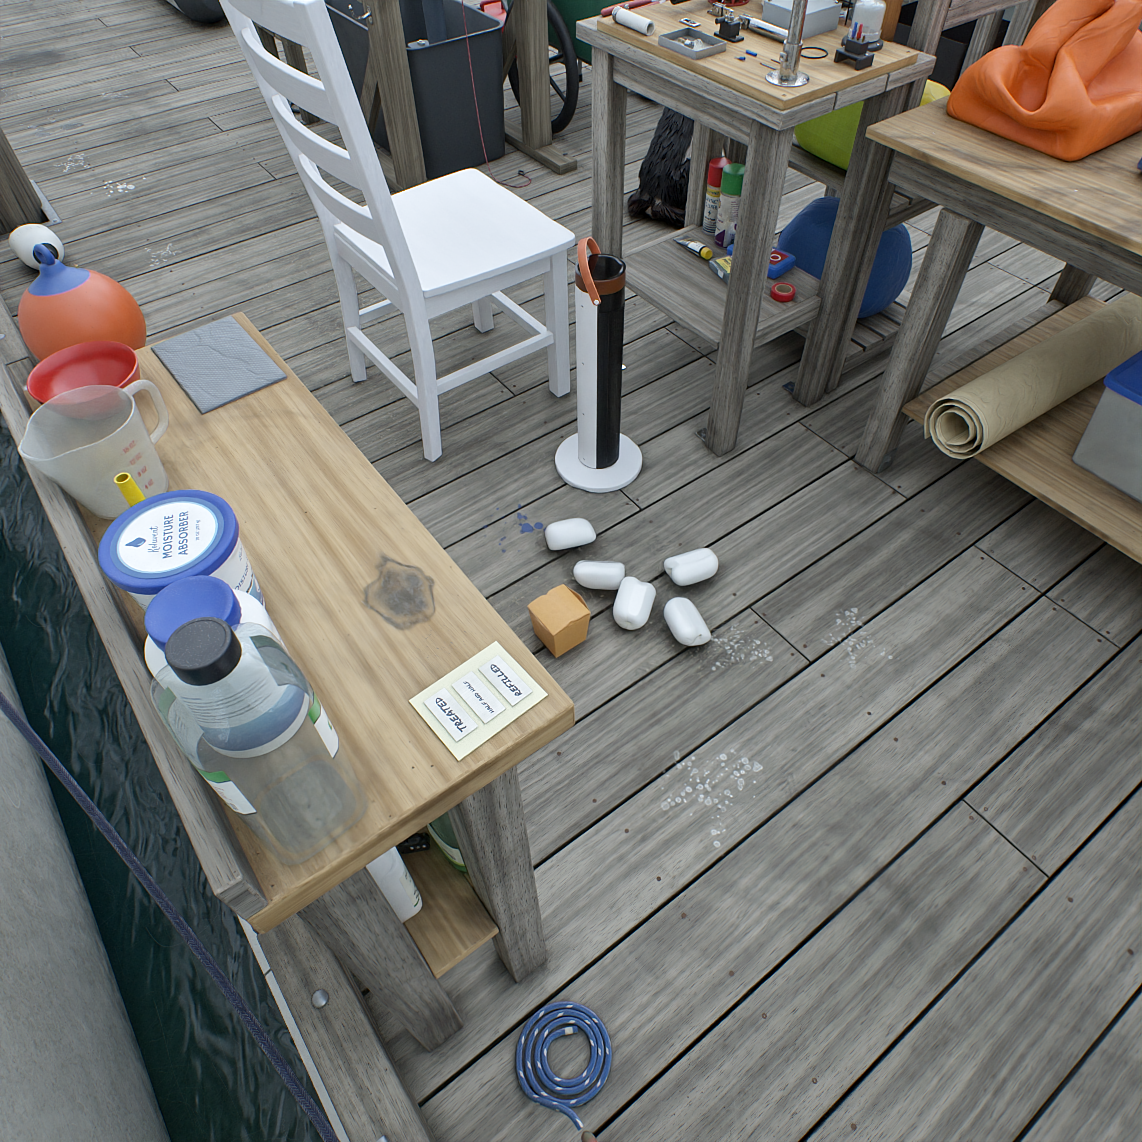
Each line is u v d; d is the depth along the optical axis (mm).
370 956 848
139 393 968
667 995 1301
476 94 3006
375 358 2115
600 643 1740
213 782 488
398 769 653
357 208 1668
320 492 857
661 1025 1274
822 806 1501
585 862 1439
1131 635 1736
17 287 2676
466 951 1040
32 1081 1044
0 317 2344
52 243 2673
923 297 1701
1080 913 1374
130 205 3032
